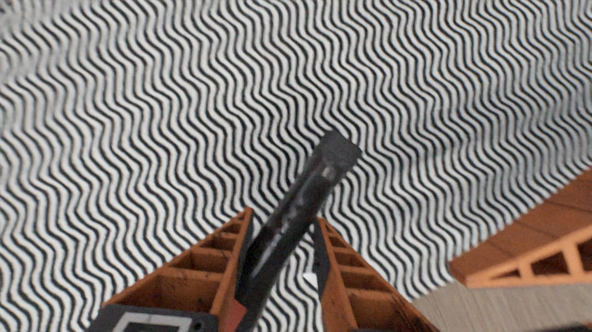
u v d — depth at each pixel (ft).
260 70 0.667
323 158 0.430
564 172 0.699
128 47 0.652
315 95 0.669
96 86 0.641
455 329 0.656
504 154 0.692
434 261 0.661
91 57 0.646
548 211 0.274
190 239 0.630
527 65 0.714
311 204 0.409
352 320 0.234
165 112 0.647
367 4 0.698
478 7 0.717
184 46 0.660
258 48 0.672
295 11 0.683
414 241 0.662
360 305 0.274
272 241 0.381
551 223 0.257
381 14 0.698
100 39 0.650
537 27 0.723
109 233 0.620
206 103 0.654
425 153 0.679
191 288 0.258
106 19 0.653
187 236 0.630
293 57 0.673
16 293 0.599
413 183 0.672
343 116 0.673
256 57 0.670
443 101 0.692
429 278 0.658
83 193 0.623
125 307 0.206
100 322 0.192
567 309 0.676
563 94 0.714
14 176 0.616
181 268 0.282
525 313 0.669
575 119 0.711
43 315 0.599
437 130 0.686
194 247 0.299
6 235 0.606
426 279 0.657
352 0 0.696
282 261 0.382
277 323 0.628
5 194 0.612
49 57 0.640
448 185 0.677
